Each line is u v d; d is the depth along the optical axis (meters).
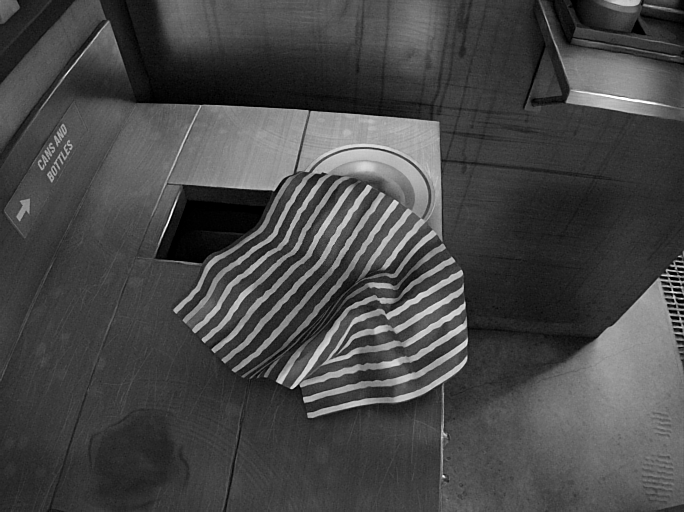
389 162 0.696
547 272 1.231
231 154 0.724
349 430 0.498
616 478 1.262
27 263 0.556
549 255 1.172
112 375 0.524
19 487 0.446
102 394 0.510
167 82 0.863
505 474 1.280
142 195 0.677
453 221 1.108
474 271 1.261
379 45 0.767
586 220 1.053
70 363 0.529
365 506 0.454
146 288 0.590
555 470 1.282
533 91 0.795
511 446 1.325
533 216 1.063
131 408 0.503
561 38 0.594
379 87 0.835
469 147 0.924
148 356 0.539
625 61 0.572
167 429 0.492
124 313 0.569
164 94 0.887
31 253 0.563
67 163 0.620
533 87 0.788
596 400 1.400
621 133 0.845
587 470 1.279
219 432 0.492
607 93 0.528
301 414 0.506
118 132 0.750
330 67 0.811
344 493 0.461
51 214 0.598
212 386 0.521
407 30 0.739
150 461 0.471
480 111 0.852
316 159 0.688
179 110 0.784
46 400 0.502
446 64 0.782
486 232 1.127
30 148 0.538
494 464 1.297
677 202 0.968
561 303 1.347
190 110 0.784
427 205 0.646
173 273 0.603
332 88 0.847
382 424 0.502
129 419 0.496
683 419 1.356
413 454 0.484
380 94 0.847
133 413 0.500
